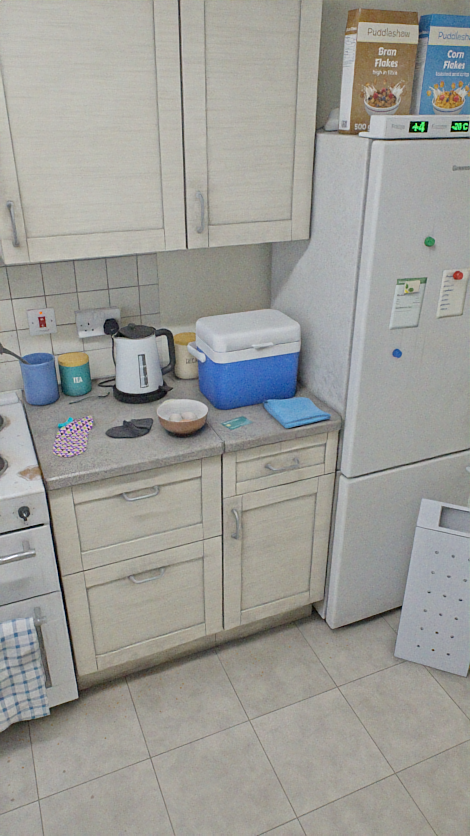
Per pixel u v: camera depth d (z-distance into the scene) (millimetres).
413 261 1707
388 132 1513
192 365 2141
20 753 1885
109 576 1829
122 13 1462
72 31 1438
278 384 1983
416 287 1739
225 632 2246
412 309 1777
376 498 2063
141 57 1517
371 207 1603
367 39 1601
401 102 1710
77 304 2031
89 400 2009
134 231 1685
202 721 1985
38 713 1805
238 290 2238
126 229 1680
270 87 1668
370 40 1605
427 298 1782
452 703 2047
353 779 1817
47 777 1818
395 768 1847
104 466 1649
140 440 1774
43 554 1670
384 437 1955
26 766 1848
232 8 1549
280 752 1891
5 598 1683
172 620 2018
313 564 2160
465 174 1651
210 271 2164
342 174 1697
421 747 1908
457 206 1686
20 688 1745
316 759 1872
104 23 1456
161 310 2154
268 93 1672
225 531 1933
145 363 1952
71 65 1466
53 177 1555
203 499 1844
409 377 1887
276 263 2165
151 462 1693
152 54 1523
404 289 1730
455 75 1743
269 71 1649
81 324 2030
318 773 1833
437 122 1554
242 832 1684
